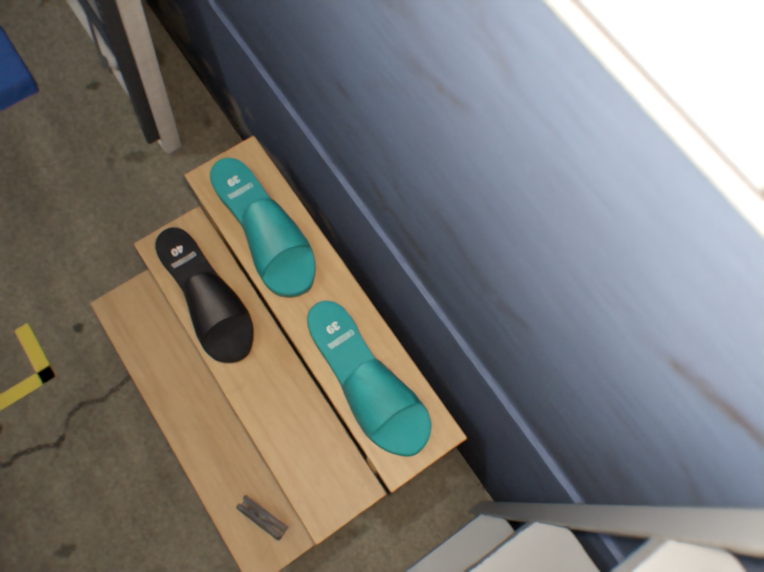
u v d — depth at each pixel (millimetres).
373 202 844
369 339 980
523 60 387
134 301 1232
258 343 1092
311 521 1004
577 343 541
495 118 454
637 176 355
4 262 1389
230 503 1119
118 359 1327
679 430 472
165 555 1210
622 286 431
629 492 626
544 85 383
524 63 388
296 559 1212
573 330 534
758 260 311
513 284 590
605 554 786
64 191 1446
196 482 1129
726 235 321
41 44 1570
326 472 1028
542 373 653
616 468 621
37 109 1512
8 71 1541
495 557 755
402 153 653
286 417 1054
